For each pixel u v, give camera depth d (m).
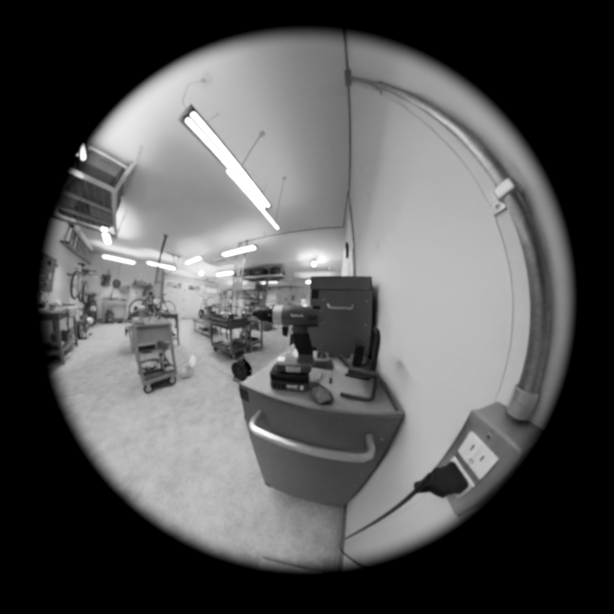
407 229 0.230
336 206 1.501
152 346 1.393
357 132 0.348
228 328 1.942
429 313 0.172
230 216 1.641
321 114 0.360
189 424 0.501
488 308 0.055
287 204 1.509
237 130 0.418
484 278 0.059
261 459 0.241
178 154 0.396
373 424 0.171
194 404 0.734
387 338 0.371
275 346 3.055
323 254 3.378
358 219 0.860
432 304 0.165
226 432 0.584
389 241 0.353
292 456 0.212
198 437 0.433
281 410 0.229
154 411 0.404
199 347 2.120
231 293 5.654
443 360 0.117
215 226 1.836
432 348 0.151
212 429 0.560
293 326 0.308
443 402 0.089
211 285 6.432
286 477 0.209
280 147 0.661
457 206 0.076
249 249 2.341
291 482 0.201
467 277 0.085
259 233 2.301
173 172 0.545
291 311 0.300
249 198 1.318
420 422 0.115
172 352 0.917
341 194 1.259
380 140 0.196
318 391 0.260
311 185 1.157
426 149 0.076
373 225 0.507
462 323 0.093
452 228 0.097
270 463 0.230
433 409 0.101
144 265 2.547
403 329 0.271
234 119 0.317
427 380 0.142
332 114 0.351
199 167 0.645
